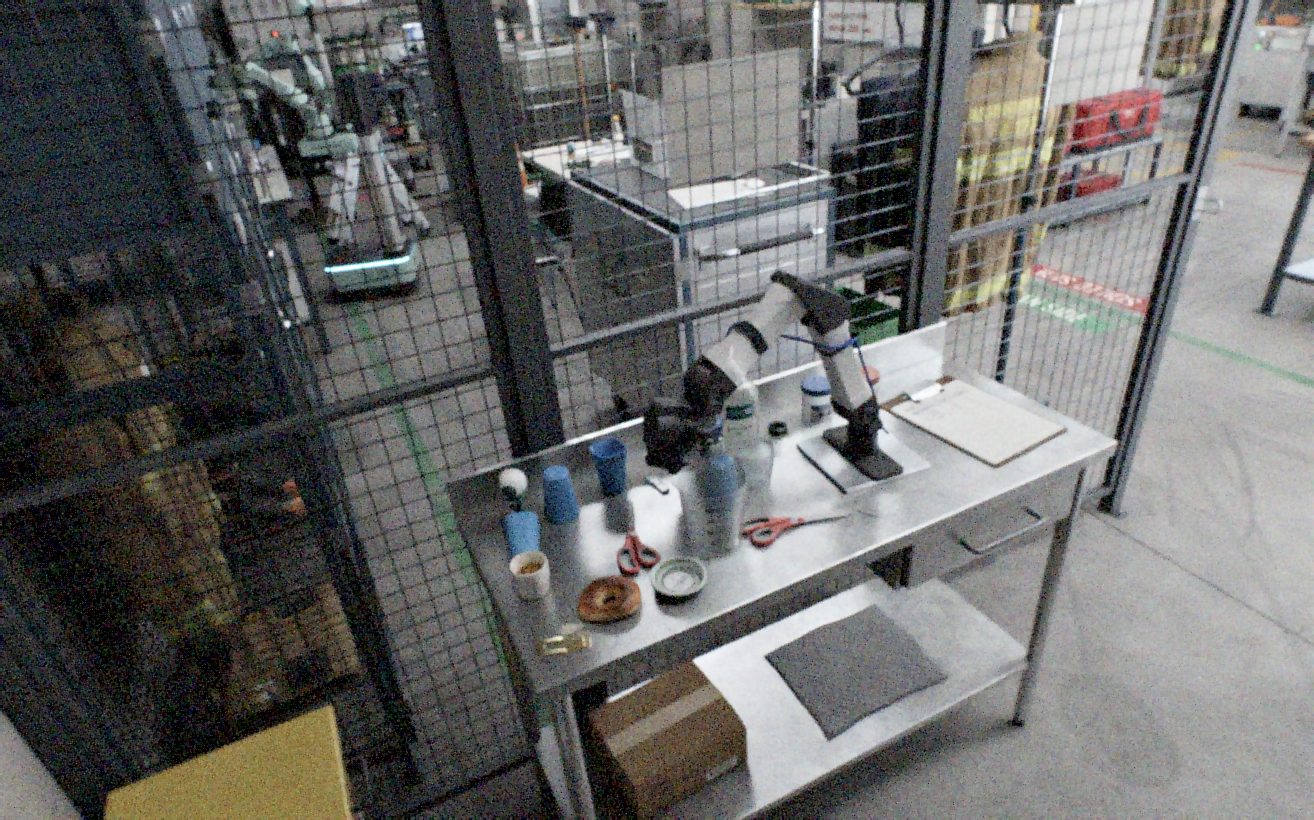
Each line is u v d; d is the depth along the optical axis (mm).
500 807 1993
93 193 1244
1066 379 3585
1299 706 2054
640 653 1235
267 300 1930
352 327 4824
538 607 1327
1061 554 1760
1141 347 2439
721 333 2694
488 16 1214
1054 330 4015
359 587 1776
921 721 1829
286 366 1818
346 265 5056
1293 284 4250
